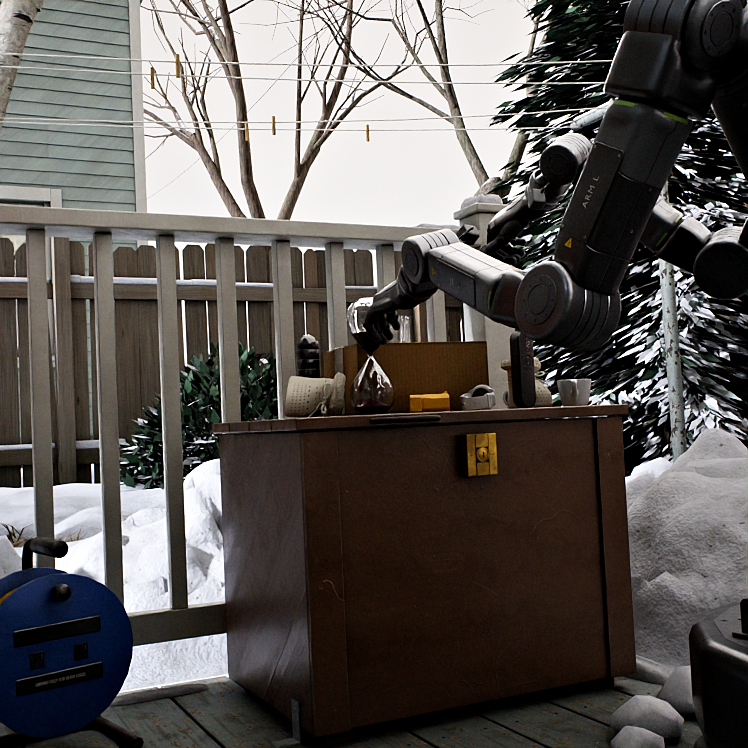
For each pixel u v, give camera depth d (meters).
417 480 1.576
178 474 1.889
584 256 1.065
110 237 1.860
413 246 1.348
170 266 1.908
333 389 1.634
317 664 1.471
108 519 1.825
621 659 1.725
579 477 1.719
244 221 1.940
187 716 1.690
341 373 1.657
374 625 1.526
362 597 1.520
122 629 1.562
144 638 1.838
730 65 1.075
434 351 1.742
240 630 1.778
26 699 1.460
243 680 1.769
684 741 1.448
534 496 1.675
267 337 6.163
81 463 5.576
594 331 1.098
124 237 1.915
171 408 1.891
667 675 1.755
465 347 1.764
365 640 1.517
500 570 1.635
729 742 0.978
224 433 1.952
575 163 1.498
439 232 1.371
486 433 1.612
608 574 1.724
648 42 1.011
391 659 1.535
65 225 1.787
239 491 1.766
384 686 1.527
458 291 1.275
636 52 1.023
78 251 5.672
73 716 1.503
